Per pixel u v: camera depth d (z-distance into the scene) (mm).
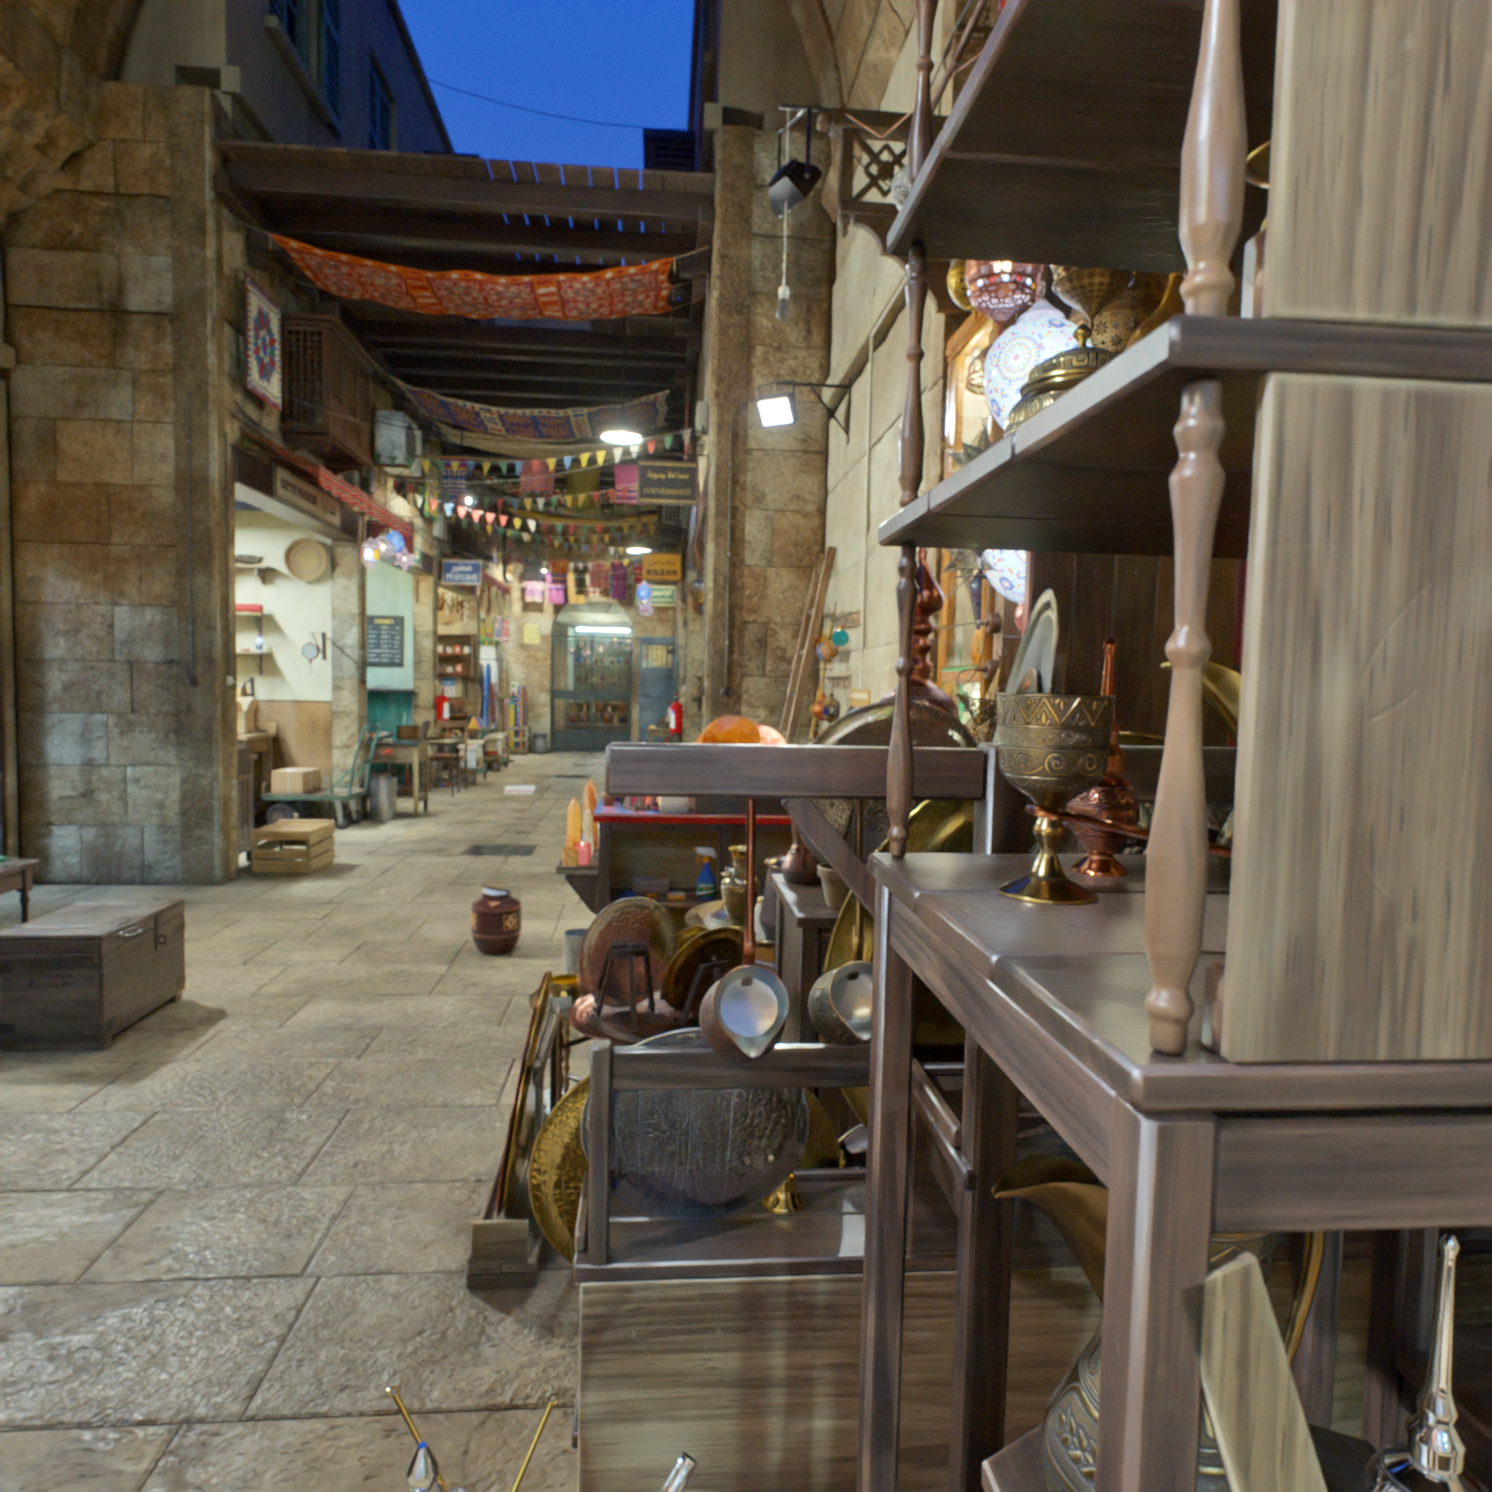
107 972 3590
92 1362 1974
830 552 6180
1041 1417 1100
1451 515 352
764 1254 1070
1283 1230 373
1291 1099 360
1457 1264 1134
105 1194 2608
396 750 9745
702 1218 1133
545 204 6539
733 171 6430
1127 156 624
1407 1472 567
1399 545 351
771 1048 914
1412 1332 815
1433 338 345
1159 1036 368
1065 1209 559
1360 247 342
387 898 6176
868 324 5115
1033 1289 1089
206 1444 1771
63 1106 3129
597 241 7180
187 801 6392
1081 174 647
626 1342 1051
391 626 12313
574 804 4244
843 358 5815
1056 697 611
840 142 3731
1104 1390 387
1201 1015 414
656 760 818
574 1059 3614
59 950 3543
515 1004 4212
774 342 6551
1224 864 705
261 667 9244
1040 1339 1094
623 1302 1048
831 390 6235
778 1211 1150
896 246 758
